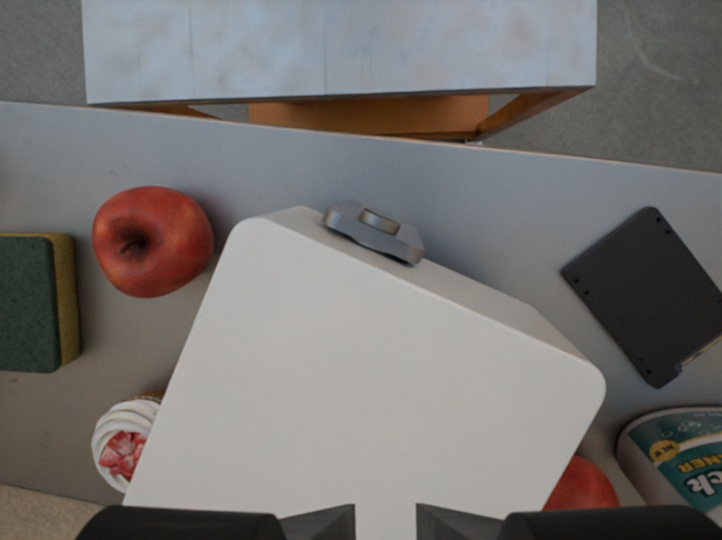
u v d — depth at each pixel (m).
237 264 0.203
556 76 0.457
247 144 0.359
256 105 1.033
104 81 0.502
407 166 0.349
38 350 0.361
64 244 0.369
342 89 0.478
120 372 0.392
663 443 0.312
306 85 0.481
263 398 0.209
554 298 0.349
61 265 0.366
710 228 0.333
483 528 0.085
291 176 0.358
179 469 0.218
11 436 0.410
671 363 0.339
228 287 0.205
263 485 0.214
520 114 0.648
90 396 0.397
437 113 0.997
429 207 0.351
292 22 0.476
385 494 0.209
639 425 0.340
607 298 0.339
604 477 0.325
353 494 0.211
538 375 0.196
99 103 0.506
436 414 0.202
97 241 0.317
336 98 0.503
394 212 0.354
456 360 0.199
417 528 0.117
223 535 0.055
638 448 0.325
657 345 0.339
